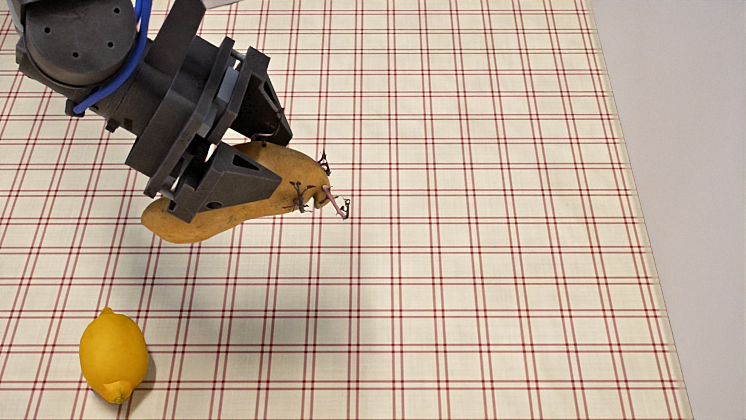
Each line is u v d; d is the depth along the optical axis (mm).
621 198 884
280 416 735
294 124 951
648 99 853
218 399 745
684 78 753
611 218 868
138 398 746
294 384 754
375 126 948
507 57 1019
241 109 673
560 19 1062
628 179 900
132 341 729
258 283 820
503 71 1003
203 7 584
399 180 900
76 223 865
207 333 786
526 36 1042
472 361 768
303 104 970
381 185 896
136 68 611
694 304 730
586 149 927
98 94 603
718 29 679
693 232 733
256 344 779
